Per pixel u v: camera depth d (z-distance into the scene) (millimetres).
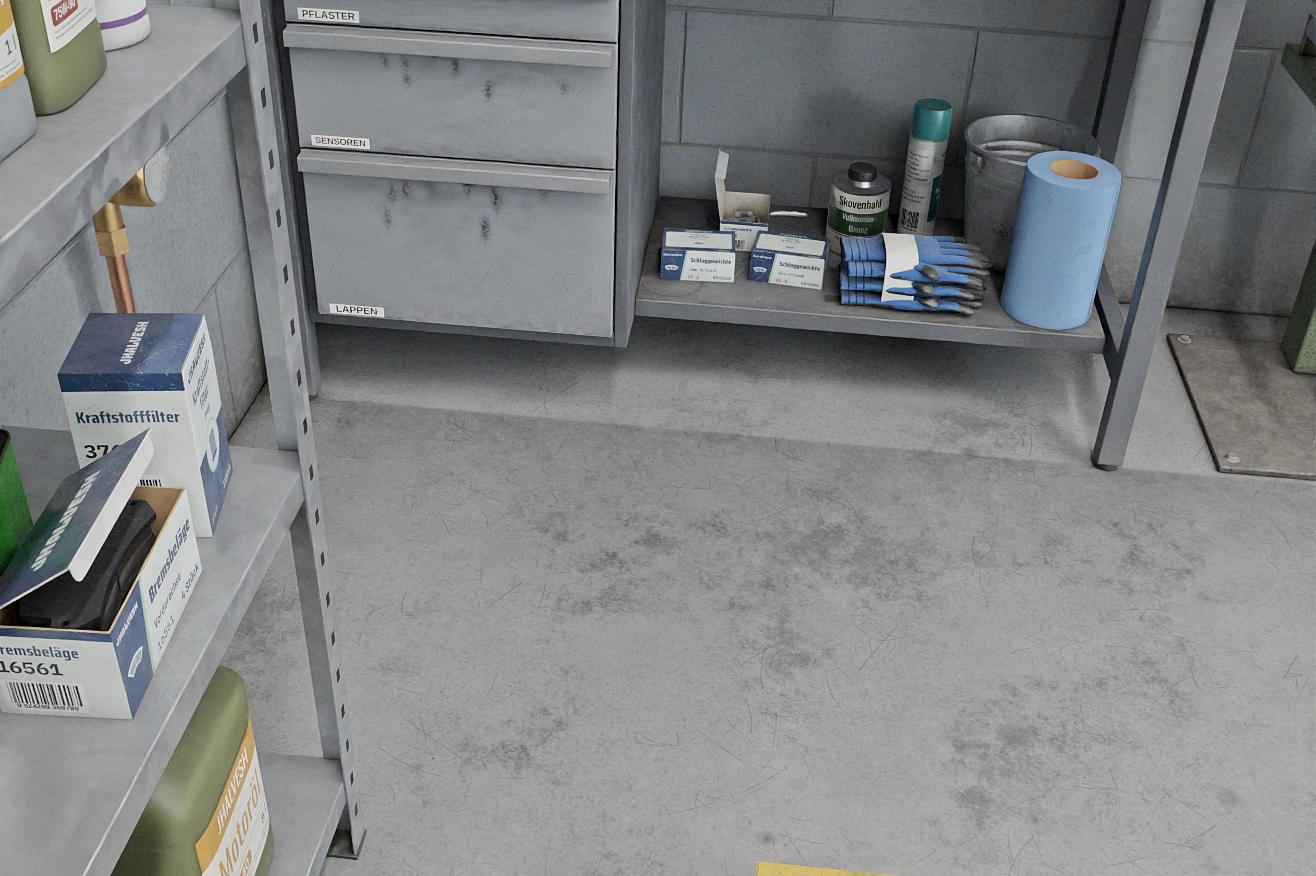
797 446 2206
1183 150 1876
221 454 1188
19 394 1532
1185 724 1733
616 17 1857
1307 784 1657
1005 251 2322
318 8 1892
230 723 1219
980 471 2167
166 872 1158
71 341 1639
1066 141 2366
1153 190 2502
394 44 1882
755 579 1937
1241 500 2127
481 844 1547
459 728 1689
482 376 2345
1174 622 1891
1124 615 1899
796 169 2552
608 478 2119
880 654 1821
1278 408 2324
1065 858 1557
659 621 1859
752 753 1672
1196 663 1825
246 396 2226
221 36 982
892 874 1532
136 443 1029
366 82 1945
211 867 1192
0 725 974
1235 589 1952
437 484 2092
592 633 1835
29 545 993
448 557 1953
